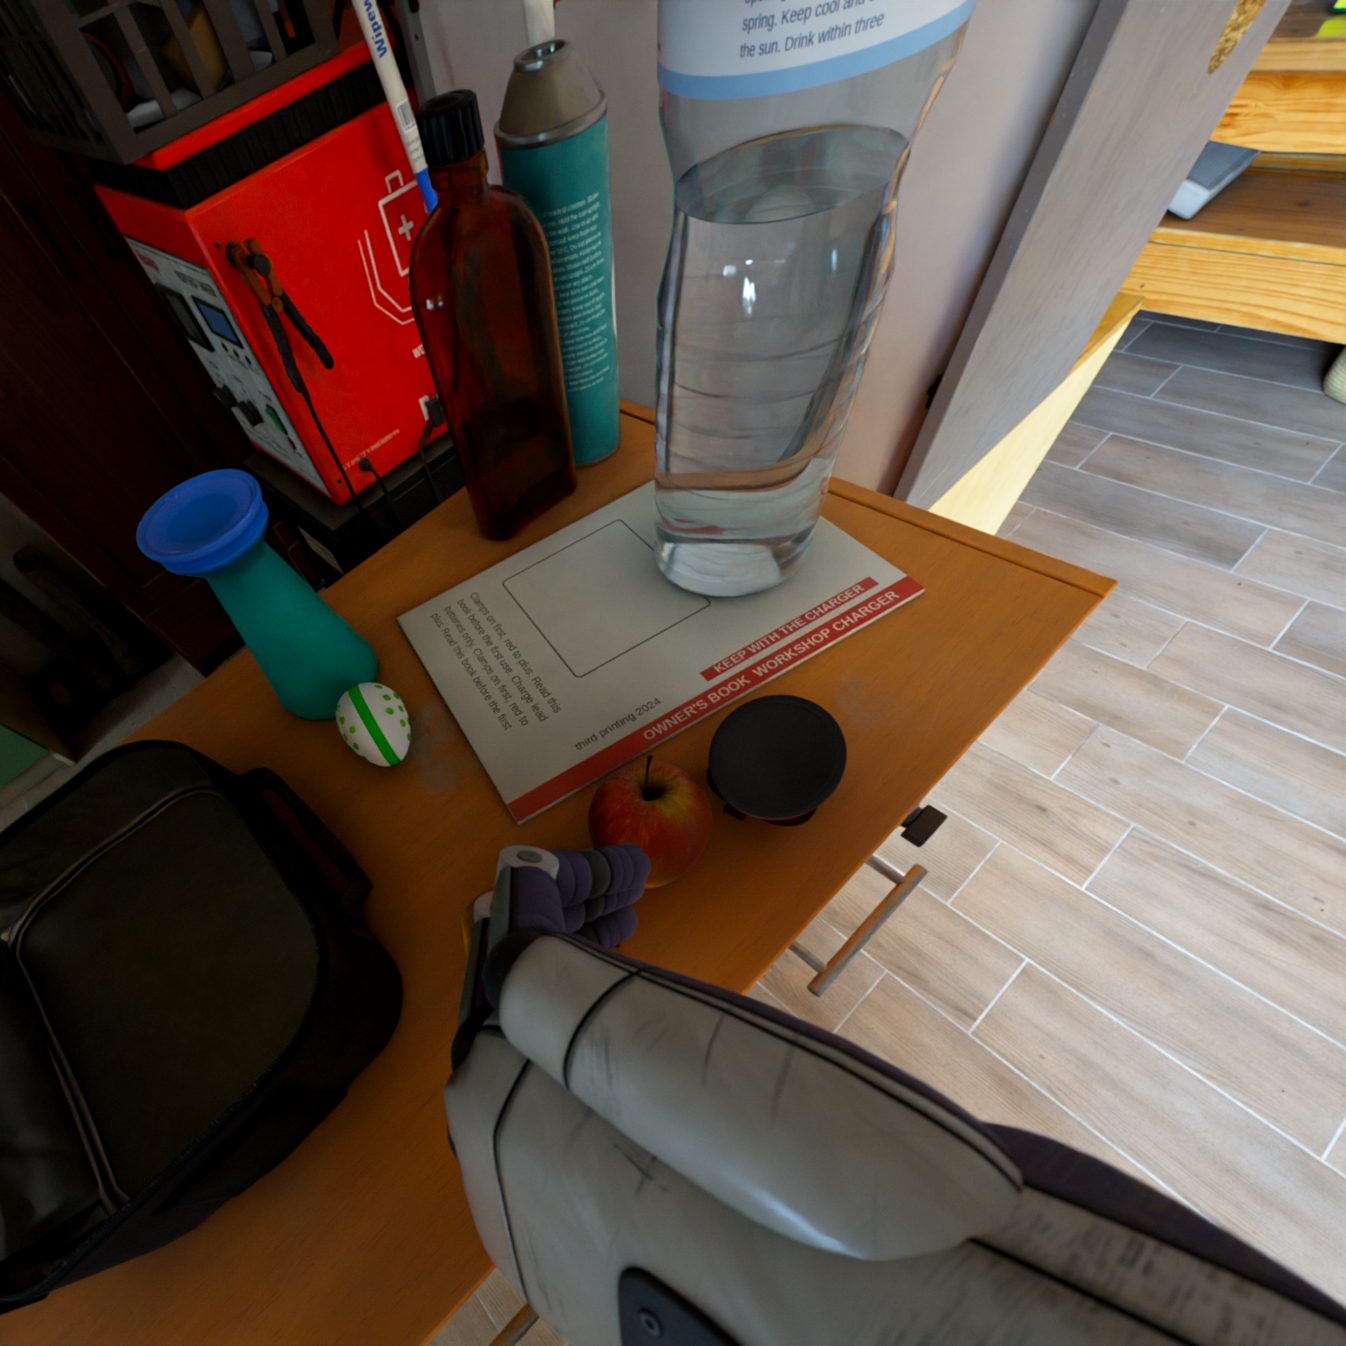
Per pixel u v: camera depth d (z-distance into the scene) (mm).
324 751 375
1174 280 1340
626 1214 67
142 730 419
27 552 1748
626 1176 68
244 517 270
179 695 1851
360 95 678
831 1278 54
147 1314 246
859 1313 51
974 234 433
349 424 892
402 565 449
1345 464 1403
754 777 267
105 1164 270
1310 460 1428
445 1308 227
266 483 1095
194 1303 245
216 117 613
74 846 351
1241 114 998
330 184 704
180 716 418
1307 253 1188
